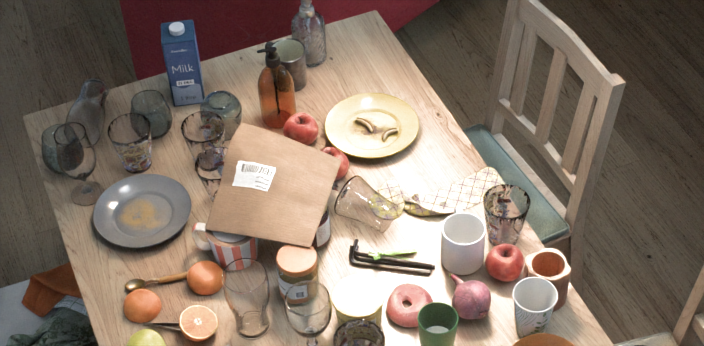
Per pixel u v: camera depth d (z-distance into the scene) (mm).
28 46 3941
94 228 2372
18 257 3304
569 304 2200
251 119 2573
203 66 2699
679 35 3859
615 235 3282
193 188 2438
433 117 2557
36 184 3498
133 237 2341
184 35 2489
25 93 3779
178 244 2336
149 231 2355
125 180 2432
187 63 2523
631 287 3155
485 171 2437
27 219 3402
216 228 2236
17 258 3302
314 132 2481
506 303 2208
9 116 3707
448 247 2210
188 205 2379
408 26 3934
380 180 2435
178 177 2461
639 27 3893
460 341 2153
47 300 2620
